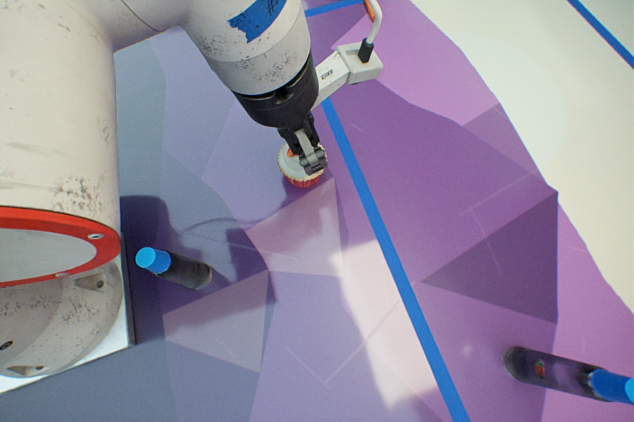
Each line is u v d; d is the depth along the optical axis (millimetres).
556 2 554
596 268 384
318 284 383
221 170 445
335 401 337
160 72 516
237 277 388
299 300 376
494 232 403
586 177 429
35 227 94
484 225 407
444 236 402
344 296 377
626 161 436
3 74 100
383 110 478
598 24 531
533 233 401
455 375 344
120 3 140
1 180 87
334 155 450
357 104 483
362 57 272
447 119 469
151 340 363
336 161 447
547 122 463
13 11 111
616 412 330
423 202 420
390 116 474
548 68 501
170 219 419
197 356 356
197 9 155
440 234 403
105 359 357
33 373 316
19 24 110
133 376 350
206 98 494
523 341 355
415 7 560
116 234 120
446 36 532
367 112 477
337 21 552
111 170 126
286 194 429
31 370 317
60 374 353
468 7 556
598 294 373
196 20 162
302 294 379
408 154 448
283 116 254
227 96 495
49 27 119
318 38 537
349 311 371
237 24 164
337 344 357
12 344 265
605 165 435
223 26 164
